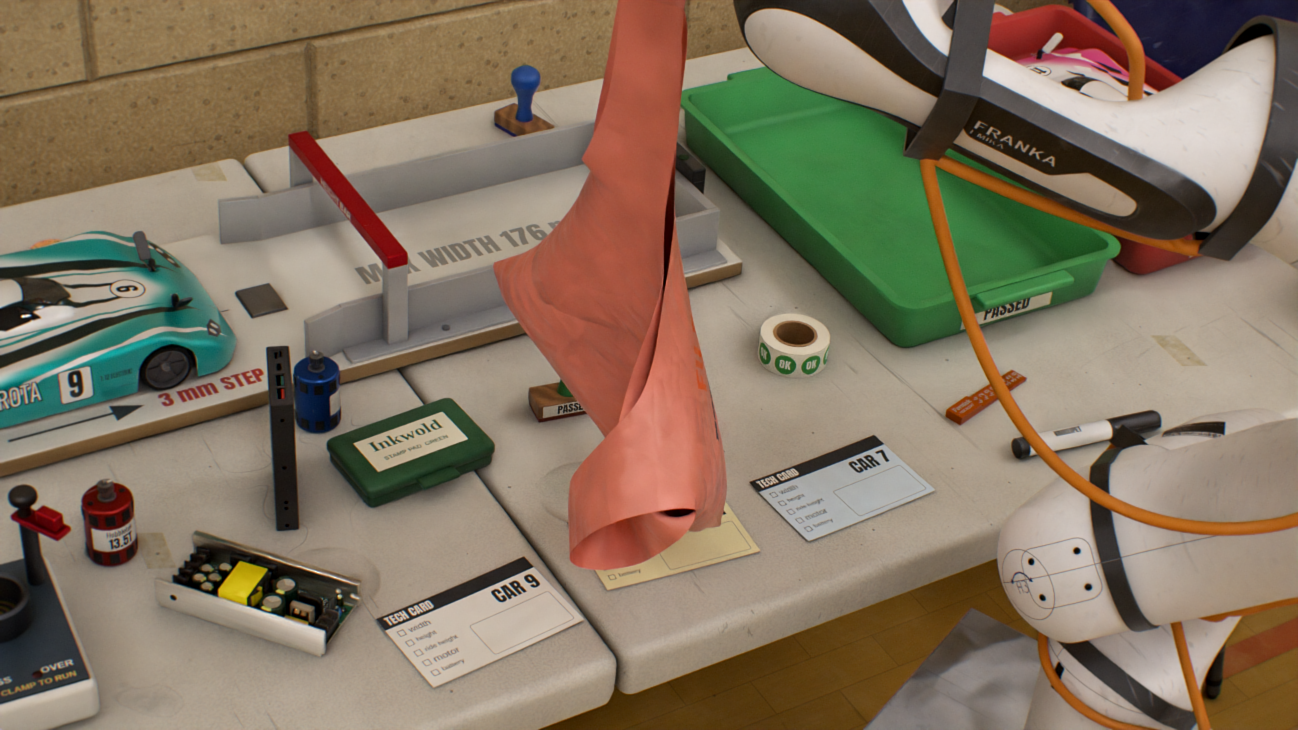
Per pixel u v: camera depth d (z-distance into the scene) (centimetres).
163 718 137.8
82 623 144.4
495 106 207.6
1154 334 183.5
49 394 157.6
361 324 168.9
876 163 203.2
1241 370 180.0
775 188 188.4
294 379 161.3
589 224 136.4
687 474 133.2
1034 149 96.9
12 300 159.8
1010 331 182.2
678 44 124.8
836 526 158.7
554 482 160.7
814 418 169.8
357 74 213.4
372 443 159.5
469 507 157.5
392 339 169.9
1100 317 185.1
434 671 143.0
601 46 228.2
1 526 151.8
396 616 147.1
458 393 168.9
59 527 137.0
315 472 159.5
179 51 201.2
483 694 141.8
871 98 98.5
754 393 172.0
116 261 169.4
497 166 191.0
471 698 141.4
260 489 157.4
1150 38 249.0
